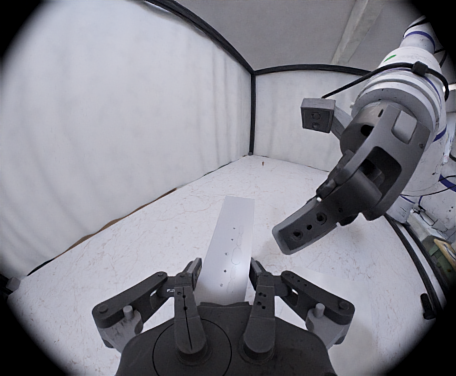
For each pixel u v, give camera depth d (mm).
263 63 789
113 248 139
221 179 544
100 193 178
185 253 187
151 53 152
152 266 140
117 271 95
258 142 989
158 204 343
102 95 109
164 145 364
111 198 210
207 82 396
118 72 109
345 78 245
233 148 807
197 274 69
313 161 713
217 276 68
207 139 547
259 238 226
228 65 460
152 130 300
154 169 350
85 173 131
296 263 147
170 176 430
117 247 147
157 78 226
